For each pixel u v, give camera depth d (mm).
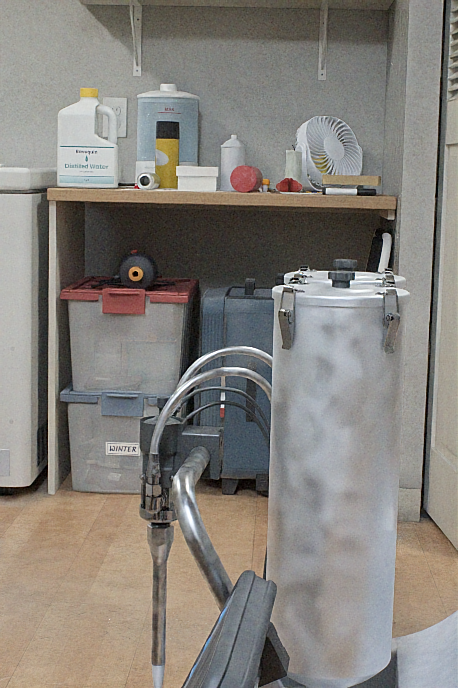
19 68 3616
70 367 3474
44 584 2568
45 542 2857
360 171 3509
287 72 3583
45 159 3649
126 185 3434
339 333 1361
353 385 1369
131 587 2564
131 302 3195
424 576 2678
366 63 3570
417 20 2946
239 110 3604
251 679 991
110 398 3232
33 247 3143
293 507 1407
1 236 3093
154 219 3658
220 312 3220
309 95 3589
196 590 2555
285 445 1408
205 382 3251
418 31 2949
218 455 1450
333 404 1372
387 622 1445
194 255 3667
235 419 3255
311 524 1397
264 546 2869
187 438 1451
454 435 2881
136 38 3584
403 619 2415
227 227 3652
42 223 3252
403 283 1589
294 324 1383
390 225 3290
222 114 3608
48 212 3331
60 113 3161
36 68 3614
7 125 3640
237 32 3574
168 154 3324
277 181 3627
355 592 1405
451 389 2917
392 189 3261
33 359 3187
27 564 2695
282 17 3563
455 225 2902
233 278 3671
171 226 3659
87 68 3607
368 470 1389
